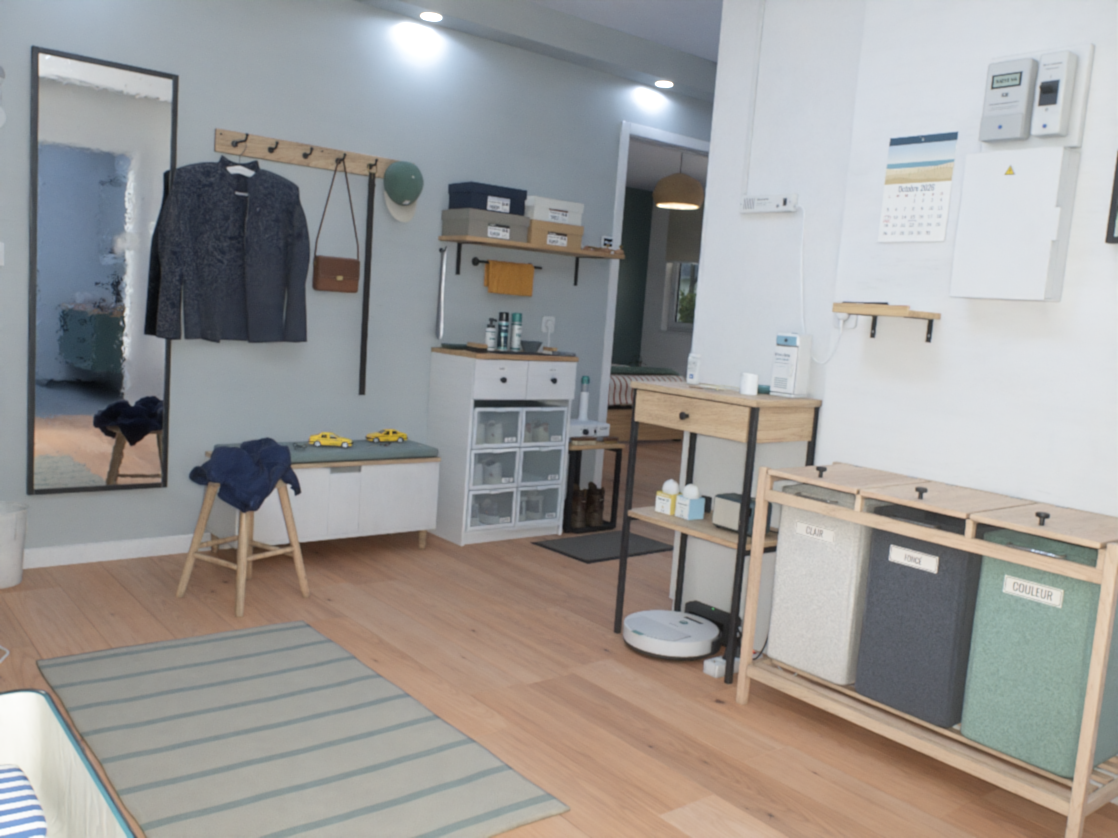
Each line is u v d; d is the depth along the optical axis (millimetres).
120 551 3770
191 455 3904
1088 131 2387
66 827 962
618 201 5129
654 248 10869
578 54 4656
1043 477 2485
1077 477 2419
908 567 2413
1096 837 2183
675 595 3511
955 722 2371
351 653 2937
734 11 3300
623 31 4787
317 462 3854
